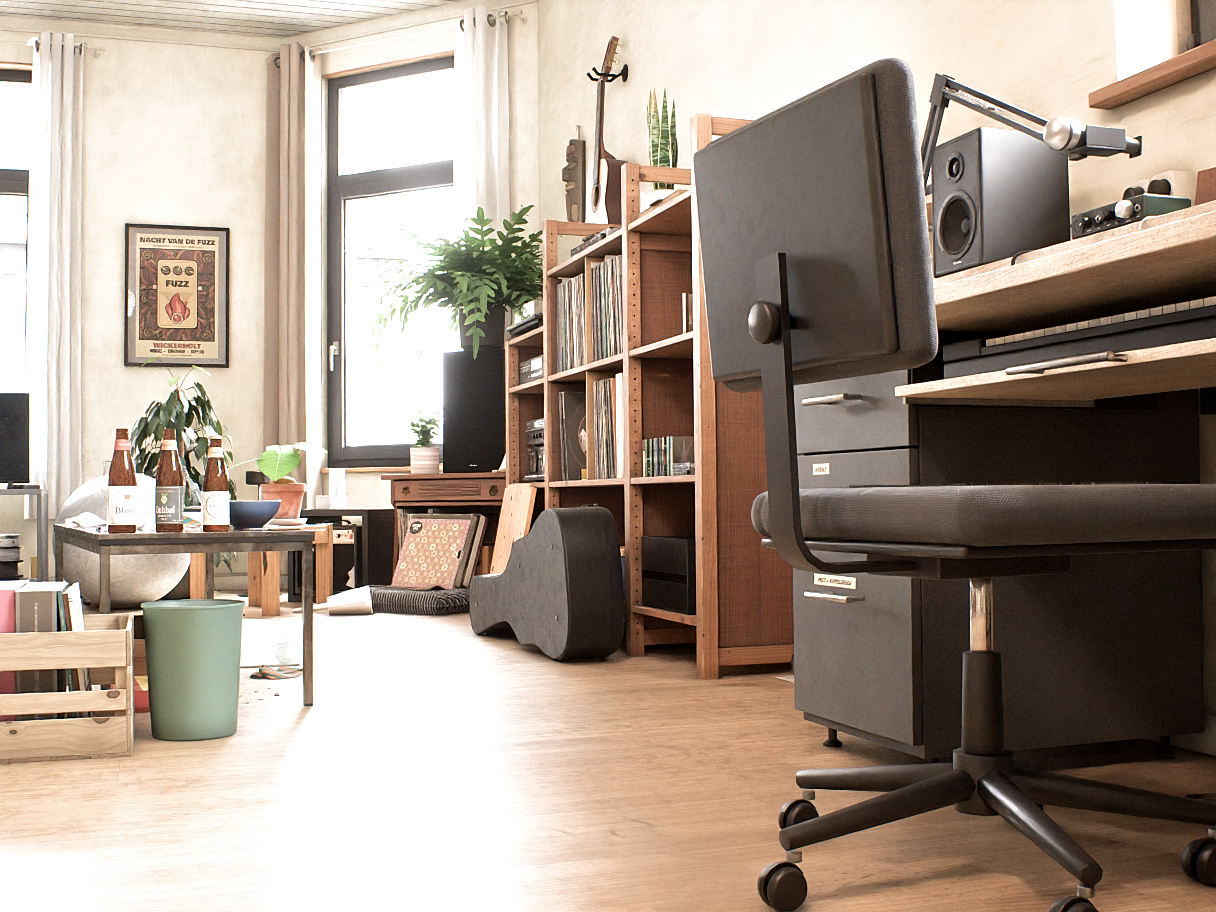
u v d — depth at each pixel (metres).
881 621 2.202
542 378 4.807
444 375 5.960
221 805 2.030
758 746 2.484
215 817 1.952
